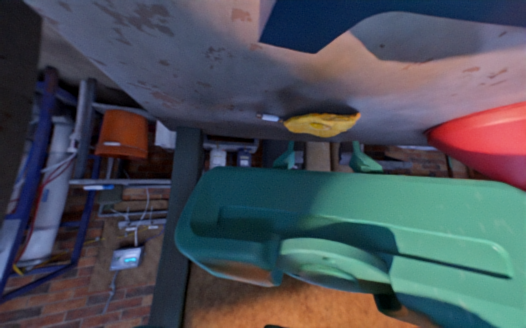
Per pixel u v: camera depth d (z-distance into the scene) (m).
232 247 0.102
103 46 0.120
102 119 1.989
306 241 0.097
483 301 0.088
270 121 0.221
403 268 0.097
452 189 0.120
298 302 0.248
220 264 0.111
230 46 0.111
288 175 0.143
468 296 0.089
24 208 1.372
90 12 0.100
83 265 1.872
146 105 0.191
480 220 0.108
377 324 0.263
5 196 0.218
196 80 0.145
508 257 0.097
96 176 1.907
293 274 0.133
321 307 0.252
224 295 0.233
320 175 0.139
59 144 1.784
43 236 1.689
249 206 0.129
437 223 0.109
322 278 0.112
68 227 1.893
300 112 0.196
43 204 1.705
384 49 0.116
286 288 0.247
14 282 1.795
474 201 0.115
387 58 0.123
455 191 0.119
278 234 0.113
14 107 0.222
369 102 0.178
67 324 1.809
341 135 0.276
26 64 0.233
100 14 0.101
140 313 1.893
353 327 0.256
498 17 0.057
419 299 0.090
